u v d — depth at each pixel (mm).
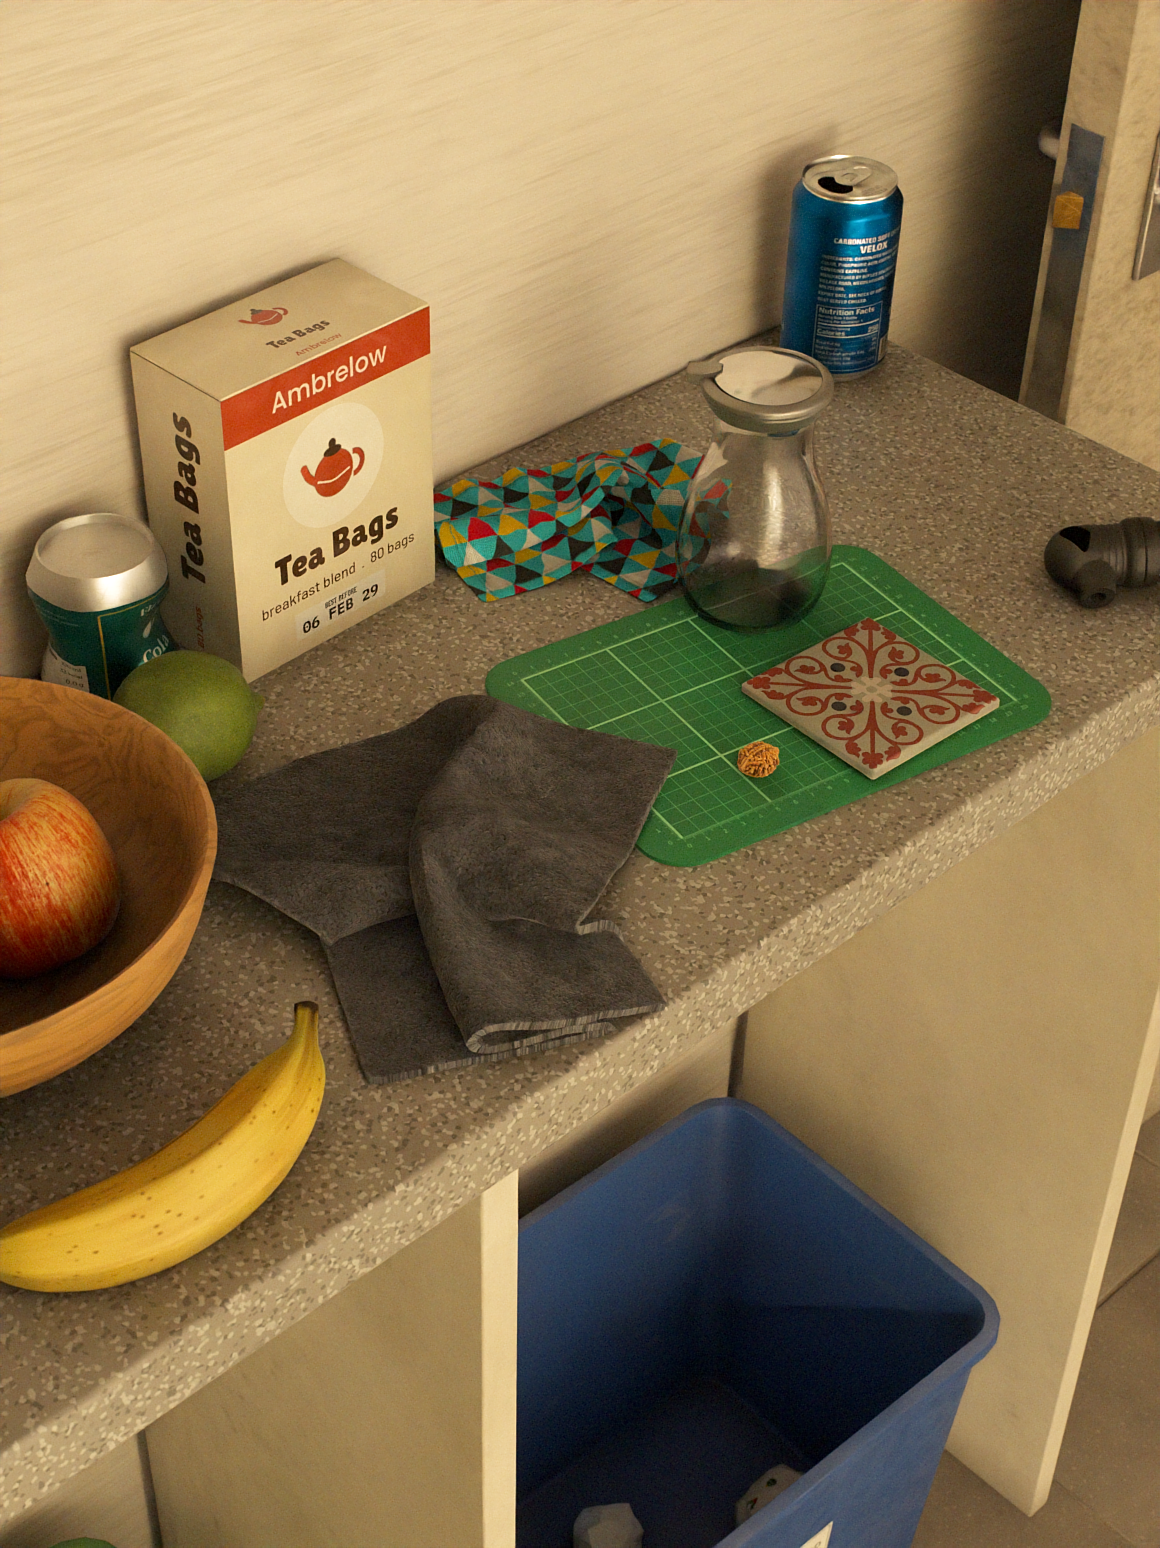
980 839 1139
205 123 1093
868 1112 1788
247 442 1096
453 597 1235
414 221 1215
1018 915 1566
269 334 1117
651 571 1254
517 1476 1837
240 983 1011
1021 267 1643
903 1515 1737
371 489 1175
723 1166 1822
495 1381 1123
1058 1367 1749
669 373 1424
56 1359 860
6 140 1023
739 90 1344
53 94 1028
